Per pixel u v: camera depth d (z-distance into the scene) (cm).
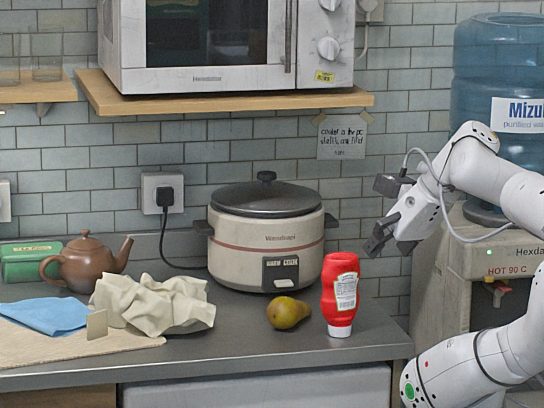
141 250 296.9
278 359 248.0
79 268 272.4
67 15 280.6
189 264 295.2
